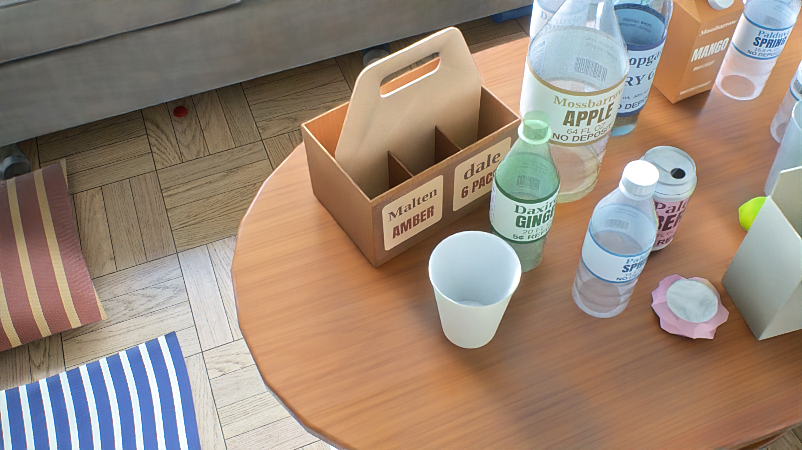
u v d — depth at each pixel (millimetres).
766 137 987
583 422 755
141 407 1255
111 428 1235
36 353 1332
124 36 1425
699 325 795
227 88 1741
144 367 1300
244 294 855
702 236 892
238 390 1282
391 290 855
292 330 826
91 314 1320
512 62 1086
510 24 1862
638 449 737
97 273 1434
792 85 927
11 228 1389
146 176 1581
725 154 970
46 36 1332
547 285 854
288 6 1500
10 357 1328
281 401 781
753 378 780
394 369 795
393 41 1831
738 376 782
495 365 795
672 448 737
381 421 760
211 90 1738
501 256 771
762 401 765
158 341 1331
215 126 1667
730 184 939
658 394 772
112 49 1427
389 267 874
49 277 1331
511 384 782
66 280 1335
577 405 766
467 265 800
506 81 1062
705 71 1003
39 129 1499
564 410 763
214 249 1463
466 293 832
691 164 803
